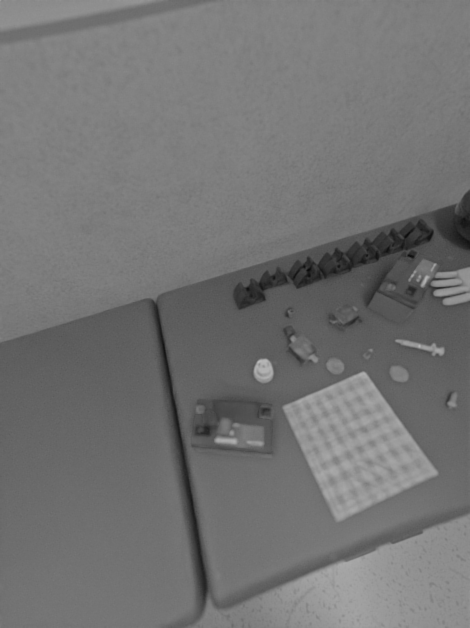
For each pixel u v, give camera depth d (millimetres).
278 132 570
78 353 704
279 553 451
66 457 568
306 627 879
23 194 523
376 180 754
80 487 535
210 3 401
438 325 639
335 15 454
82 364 685
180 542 472
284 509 481
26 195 526
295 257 806
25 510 526
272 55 467
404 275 616
